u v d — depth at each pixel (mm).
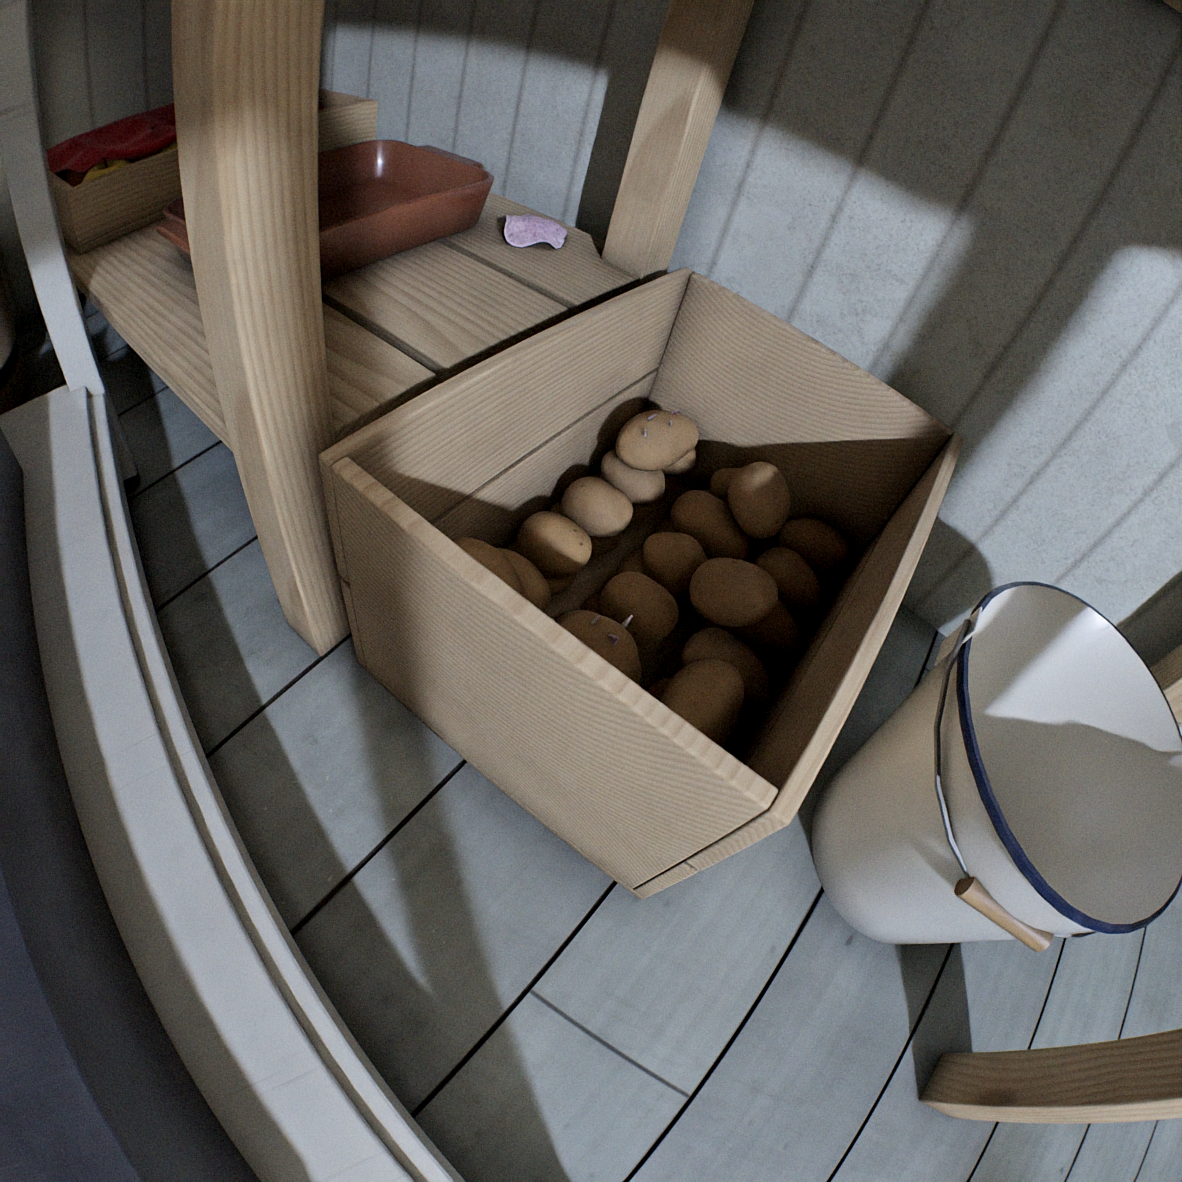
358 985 361
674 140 444
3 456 321
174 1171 124
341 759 457
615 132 543
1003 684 466
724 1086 361
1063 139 314
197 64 155
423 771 468
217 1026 216
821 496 600
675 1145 328
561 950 410
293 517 370
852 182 449
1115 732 394
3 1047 112
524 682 322
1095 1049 246
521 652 304
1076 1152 314
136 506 544
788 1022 398
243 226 216
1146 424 398
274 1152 185
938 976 434
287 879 393
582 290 515
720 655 473
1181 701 422
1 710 212
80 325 391
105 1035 153
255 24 149
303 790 435
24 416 397
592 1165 311
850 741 562
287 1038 224
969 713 306
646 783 309
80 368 418
